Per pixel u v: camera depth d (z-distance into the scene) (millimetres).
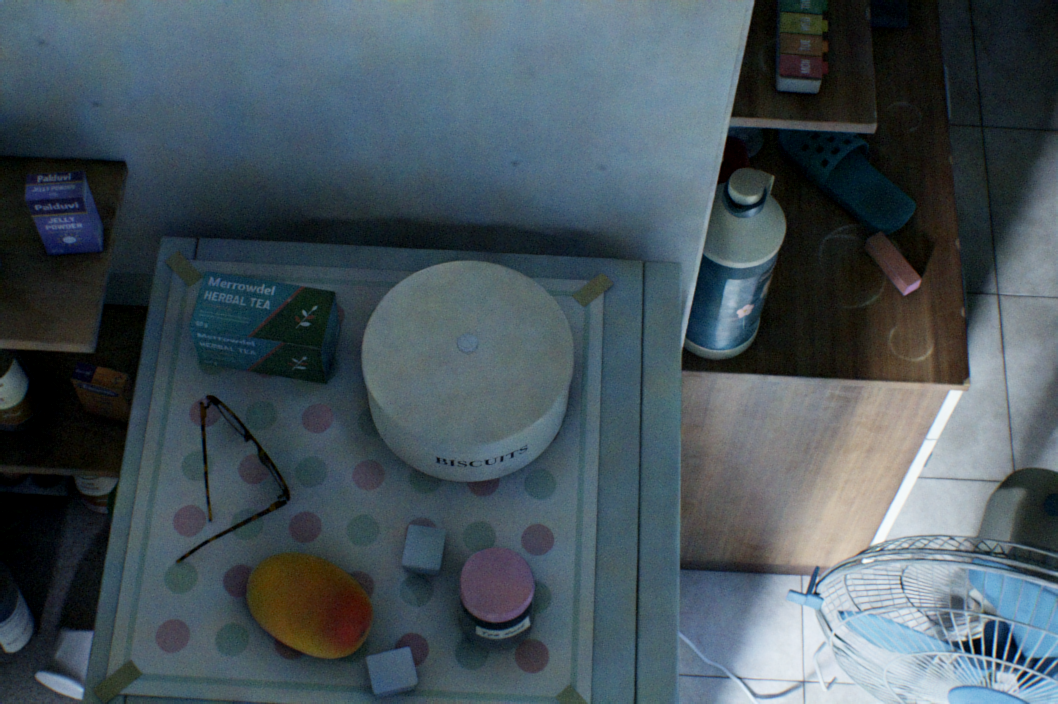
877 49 2746
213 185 1834
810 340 2497
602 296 1808
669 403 1753
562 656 1625
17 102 1721
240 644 1626
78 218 1690
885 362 2482
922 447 2666
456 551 1673
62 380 2013
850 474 2758
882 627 1980
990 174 3577
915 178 2631
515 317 1693
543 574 1663
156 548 1669
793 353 2487
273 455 1717
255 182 1825
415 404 1648
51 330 1703
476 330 1685
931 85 2714
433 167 1784
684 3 1540
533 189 1810
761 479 2791
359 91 1678
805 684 3061
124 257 1972
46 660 2236
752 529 2970
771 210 2252
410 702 1602
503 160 1767
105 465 1963
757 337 2498
